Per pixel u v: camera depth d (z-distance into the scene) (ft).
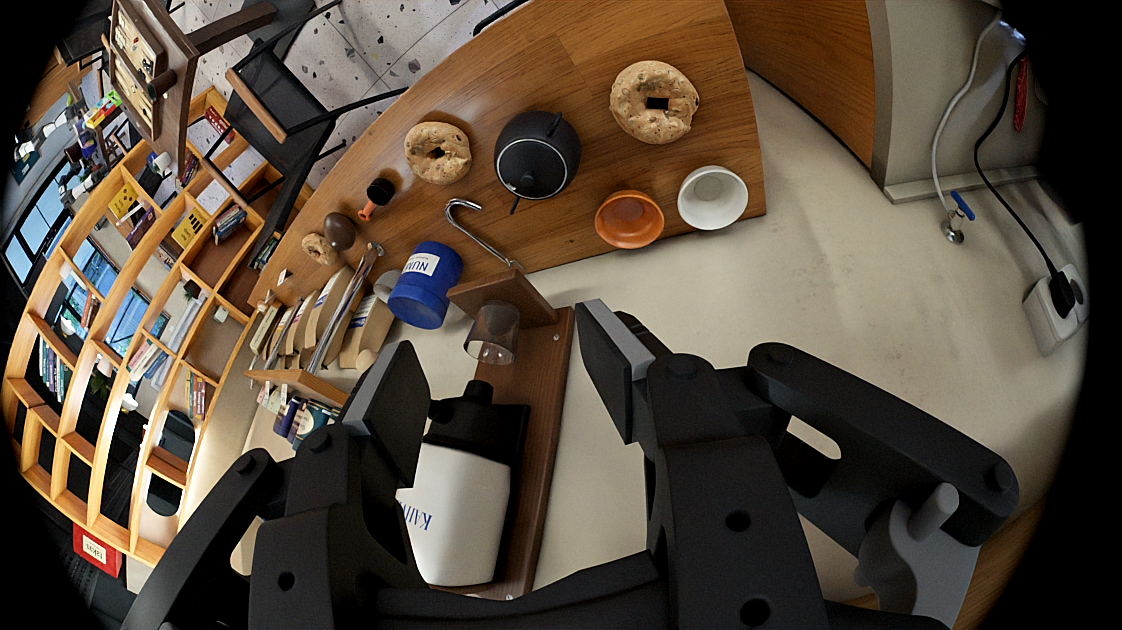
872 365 0.604
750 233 1.154
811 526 0.489
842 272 0.814
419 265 1.580
